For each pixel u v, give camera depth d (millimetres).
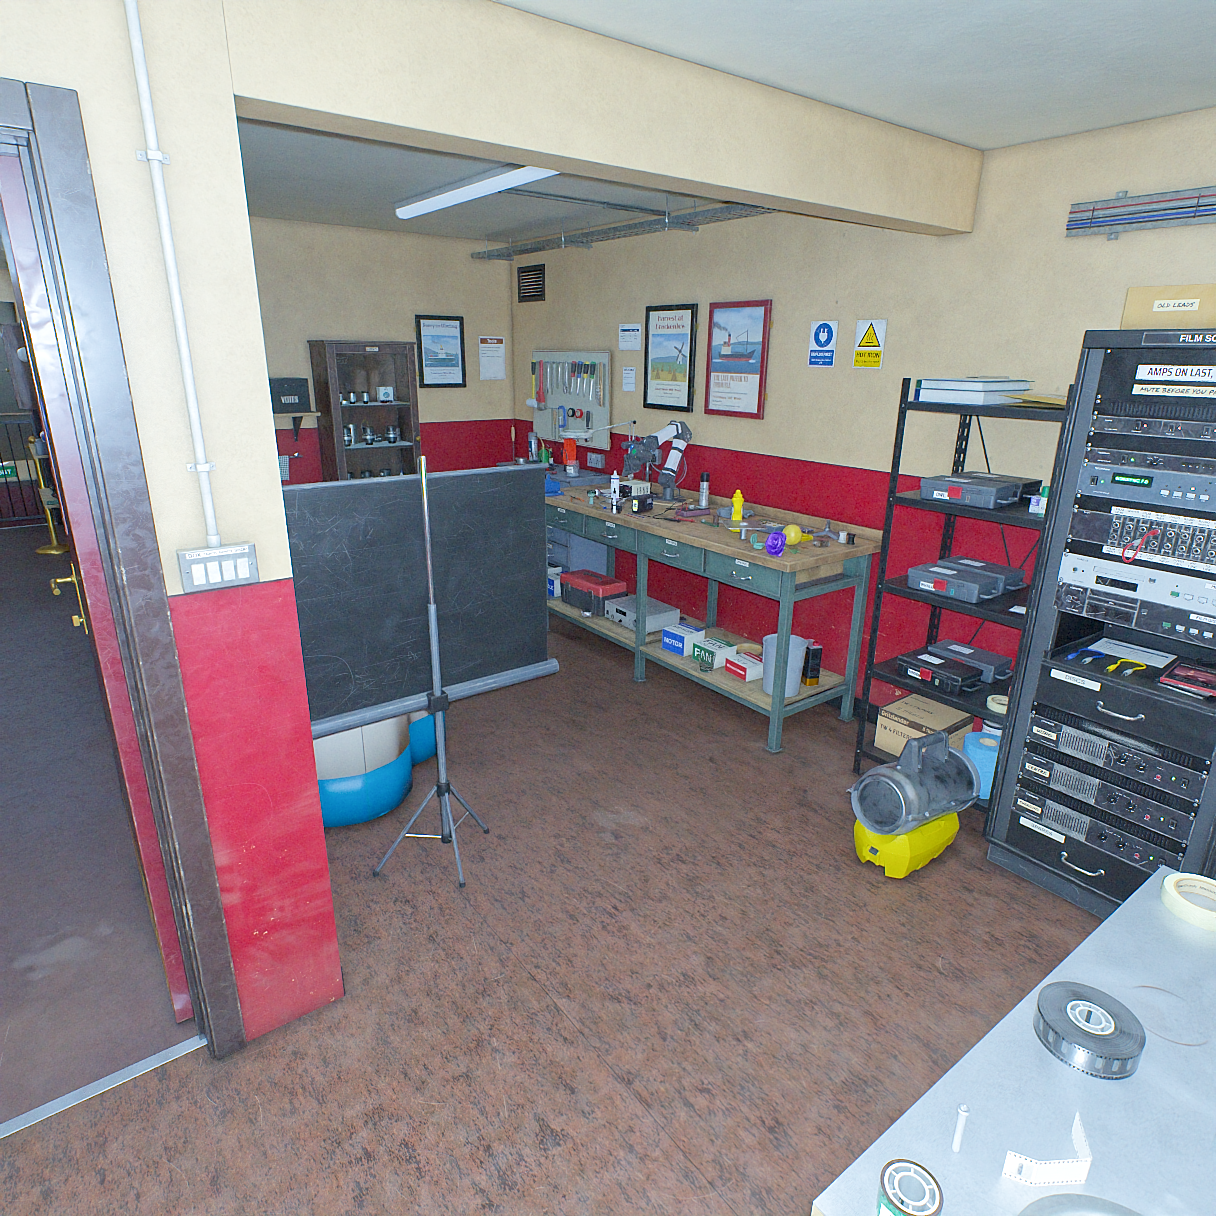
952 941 2338
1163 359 2037
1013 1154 782
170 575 1582
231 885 1835
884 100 2289
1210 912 1139
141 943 2289
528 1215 1583
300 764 1860
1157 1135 837
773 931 2369
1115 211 2536
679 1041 1987
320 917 2003
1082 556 2284
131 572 1525
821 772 3273
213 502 1595
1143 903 1193
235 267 1509
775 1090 1858
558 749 3434
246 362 1564
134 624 1552
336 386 4682
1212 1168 804
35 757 3311
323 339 4869
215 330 1517
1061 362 2768
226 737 1737
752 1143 1733
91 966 2202
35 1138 1723
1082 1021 937
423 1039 1983
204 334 1508
